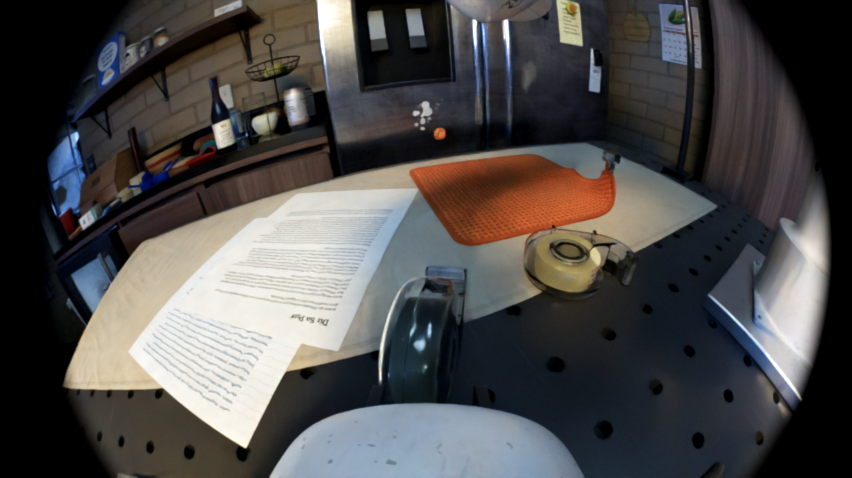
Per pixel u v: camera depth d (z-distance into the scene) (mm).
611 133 1630
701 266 208
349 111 578
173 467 84
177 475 81
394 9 546
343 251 276
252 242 311
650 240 255
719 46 371
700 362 127
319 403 146
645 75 1172
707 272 199
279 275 252
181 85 784
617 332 169
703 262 212
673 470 77
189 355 167
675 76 971
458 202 350
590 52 661
